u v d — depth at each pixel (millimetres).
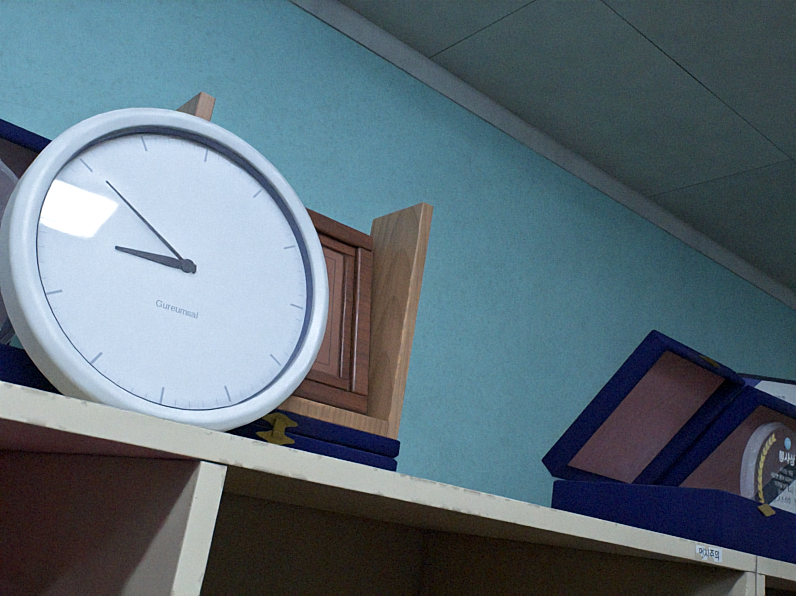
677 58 1195
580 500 909
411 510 647
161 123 626
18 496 684
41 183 547
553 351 1393
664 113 1339
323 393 762
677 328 1651
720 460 1082
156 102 986
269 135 1083
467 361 1259
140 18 988
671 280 1662
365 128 1193
